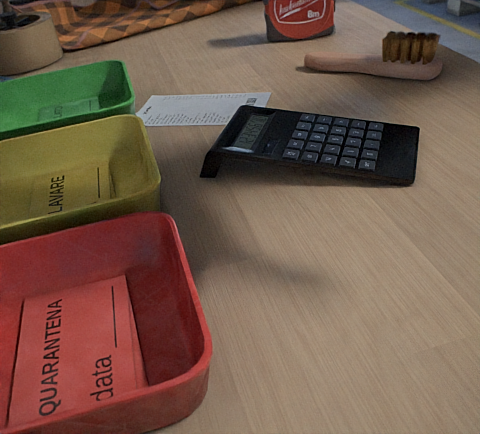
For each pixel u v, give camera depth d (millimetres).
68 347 286
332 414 242
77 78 577
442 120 453
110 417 226
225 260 339
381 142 416
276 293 309
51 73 569
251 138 426
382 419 237
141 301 312
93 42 742
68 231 322
